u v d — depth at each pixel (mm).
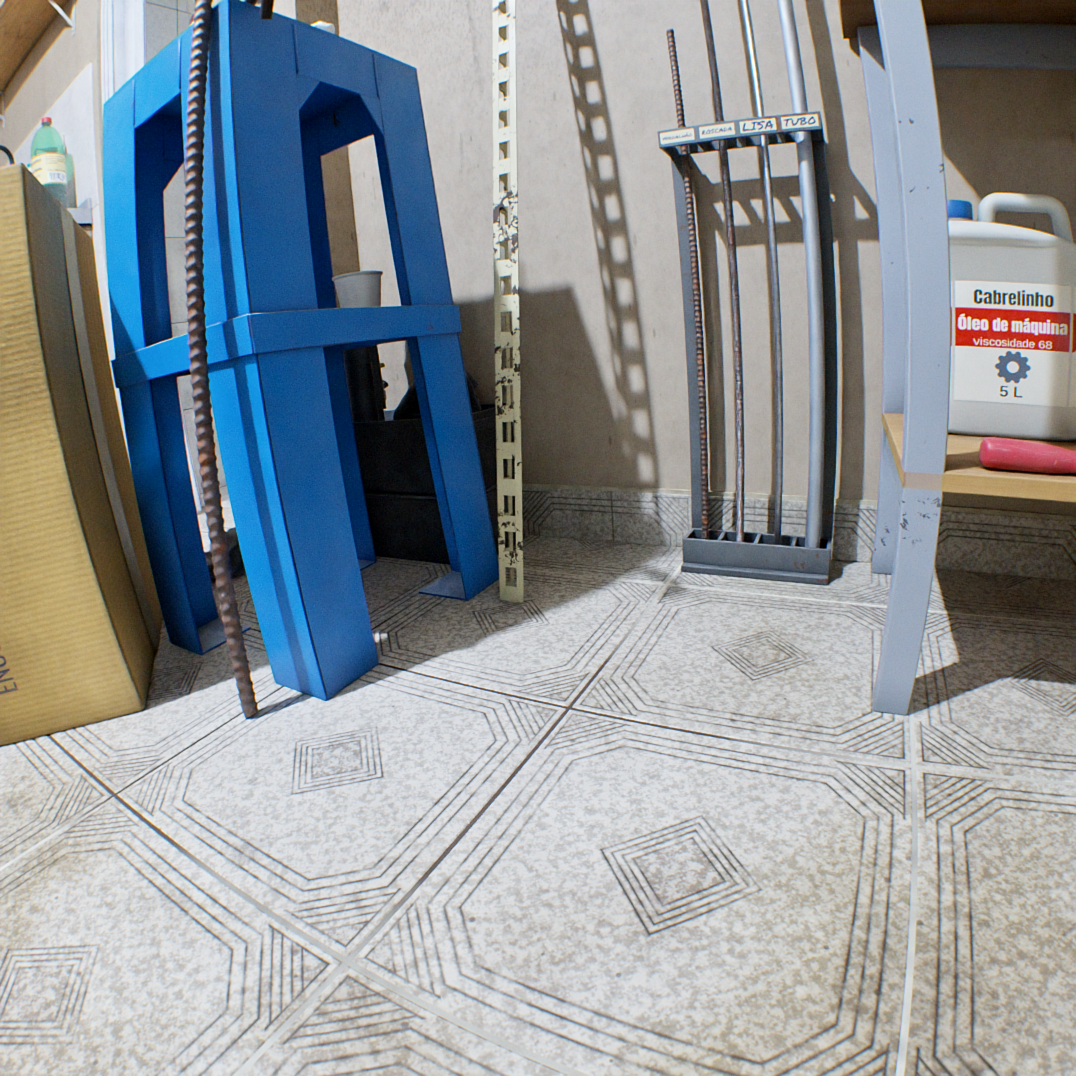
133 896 376
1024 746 434
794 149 721
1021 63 499
